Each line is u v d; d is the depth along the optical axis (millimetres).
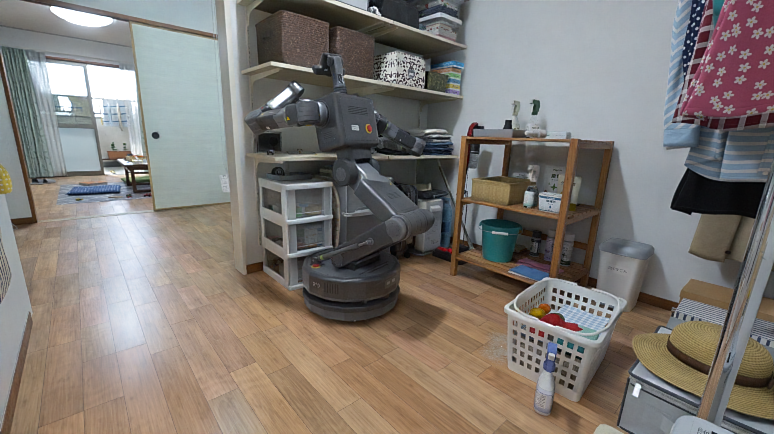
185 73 3790
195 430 1051
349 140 1575
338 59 1648
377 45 2564
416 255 2699
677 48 1027
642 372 913
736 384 823
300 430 1064
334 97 1527
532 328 1357
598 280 1979
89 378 1252
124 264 2314
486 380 1318
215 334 1553
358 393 1227
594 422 1137
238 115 2009
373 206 1549
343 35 1947
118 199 4394
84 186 5263
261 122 1621
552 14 2192
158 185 3831
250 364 1361
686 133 1024
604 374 1378
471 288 2137
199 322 1645
